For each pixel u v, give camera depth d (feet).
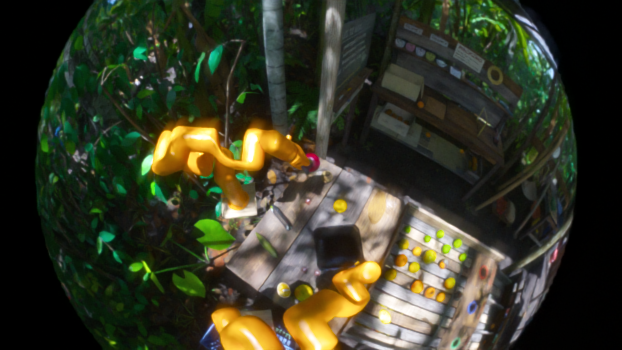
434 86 6.299
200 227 3.770
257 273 3.062
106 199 5.678
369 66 10.370
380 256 3.248
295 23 11.802
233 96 5.988
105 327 1.253
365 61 4.918
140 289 3.203
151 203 5.649
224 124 7.229
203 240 3.625
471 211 6.481
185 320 4.151
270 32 3.654
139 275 3.484
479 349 2.023
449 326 2.371
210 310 4.665
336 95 4.255
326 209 3.735
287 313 1.265
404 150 8.093
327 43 2.726
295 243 3.379
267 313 2.650
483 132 5.201
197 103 6.242
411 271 3.029
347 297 1.864
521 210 6.171
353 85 4.633
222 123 7.258
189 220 5.611
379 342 2.430
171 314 4.336
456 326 2.327
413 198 6.876
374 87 6.052
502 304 2.726
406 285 2.998
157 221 5.550
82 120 10.049
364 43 4.189
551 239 1.619
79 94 1.718
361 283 1.953
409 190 7.057
